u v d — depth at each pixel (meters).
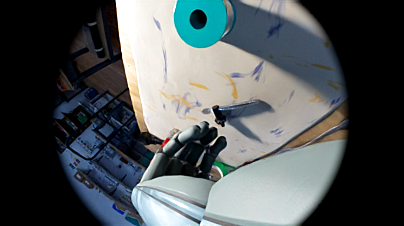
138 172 2.201
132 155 2.354
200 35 0.103
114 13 1.014
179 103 0.271
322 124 0.158
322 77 0.117
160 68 0.220
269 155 0.271
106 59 1.256
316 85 0.127
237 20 0.120
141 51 0.207
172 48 0.180
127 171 2.138
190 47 0.168
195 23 0.106
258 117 0.207
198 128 0.112
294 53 0.117
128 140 2.251
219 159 0.393
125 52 0.226
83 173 1.693
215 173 0.521
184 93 0.242
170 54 0.190
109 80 2.052
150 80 0.256
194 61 0.182
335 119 0.141
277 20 0.103
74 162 1.823
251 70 0.156
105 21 0.914
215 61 0.169
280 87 0.153
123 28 0.185
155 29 0.166
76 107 2.444
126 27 0.181
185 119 0.306
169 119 0.340
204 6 0.084
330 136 0.163
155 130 0.445
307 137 0.188
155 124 0.406
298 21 0.094
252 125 0.226
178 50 0.179
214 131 0.135
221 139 0.137
